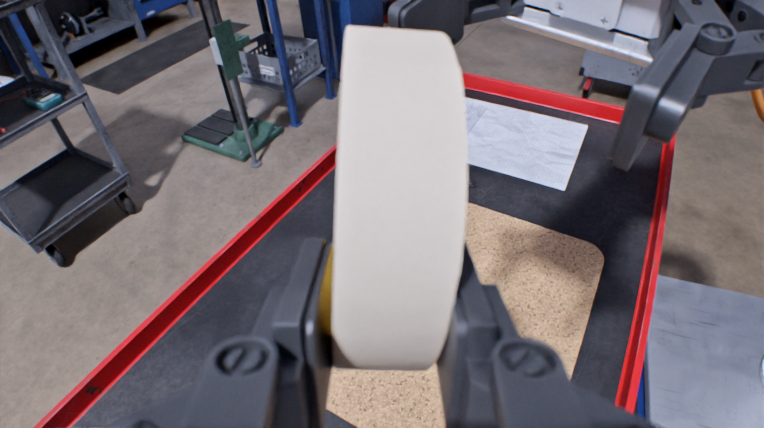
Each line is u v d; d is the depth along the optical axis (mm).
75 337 1554
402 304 85
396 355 96
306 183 688
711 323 606
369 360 99
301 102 2720
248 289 561
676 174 2024
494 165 717
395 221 80
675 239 1727
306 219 650
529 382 67
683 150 2159
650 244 571
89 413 448
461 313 83
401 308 86
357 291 84
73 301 1678
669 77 113
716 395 529
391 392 449
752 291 1514
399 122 81
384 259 81
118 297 1682
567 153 730
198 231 1930
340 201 79
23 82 1814
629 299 513
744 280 1553
